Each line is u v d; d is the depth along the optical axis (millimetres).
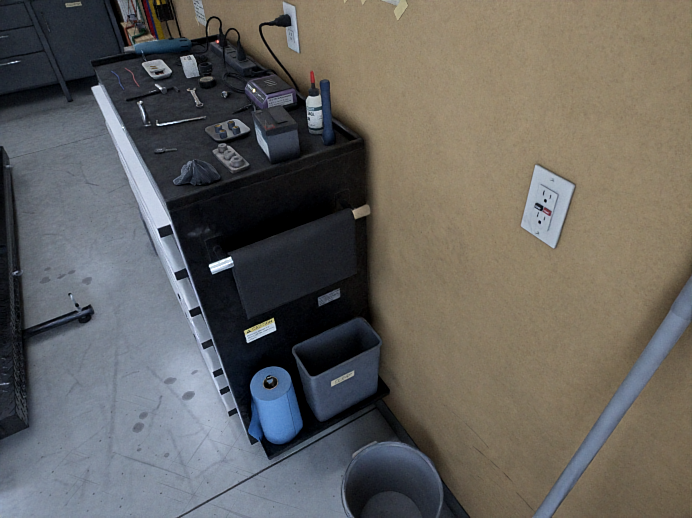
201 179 1004
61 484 1660
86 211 2946
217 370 1331
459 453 1322
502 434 1080
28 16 3844
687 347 602
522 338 888
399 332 1380
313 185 1095
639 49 522
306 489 1606
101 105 1516
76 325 2225
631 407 718
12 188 3200
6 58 3922
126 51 1603
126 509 1585
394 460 1486
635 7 510
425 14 798
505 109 721
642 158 563
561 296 761
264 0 1358
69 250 2658
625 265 637
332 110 1235
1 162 3081
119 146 1293
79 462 1717
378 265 1337
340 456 1686
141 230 2767
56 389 1960
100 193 3097
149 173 1071
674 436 669
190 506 1582
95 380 1985
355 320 1436
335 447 1713
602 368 741
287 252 1057
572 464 752
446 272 1037
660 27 496
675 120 516
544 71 637
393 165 1068
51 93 4486
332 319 1406
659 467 713
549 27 607
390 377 1582
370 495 1563
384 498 1567
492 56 706
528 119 690
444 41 782
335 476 1634
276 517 1543
